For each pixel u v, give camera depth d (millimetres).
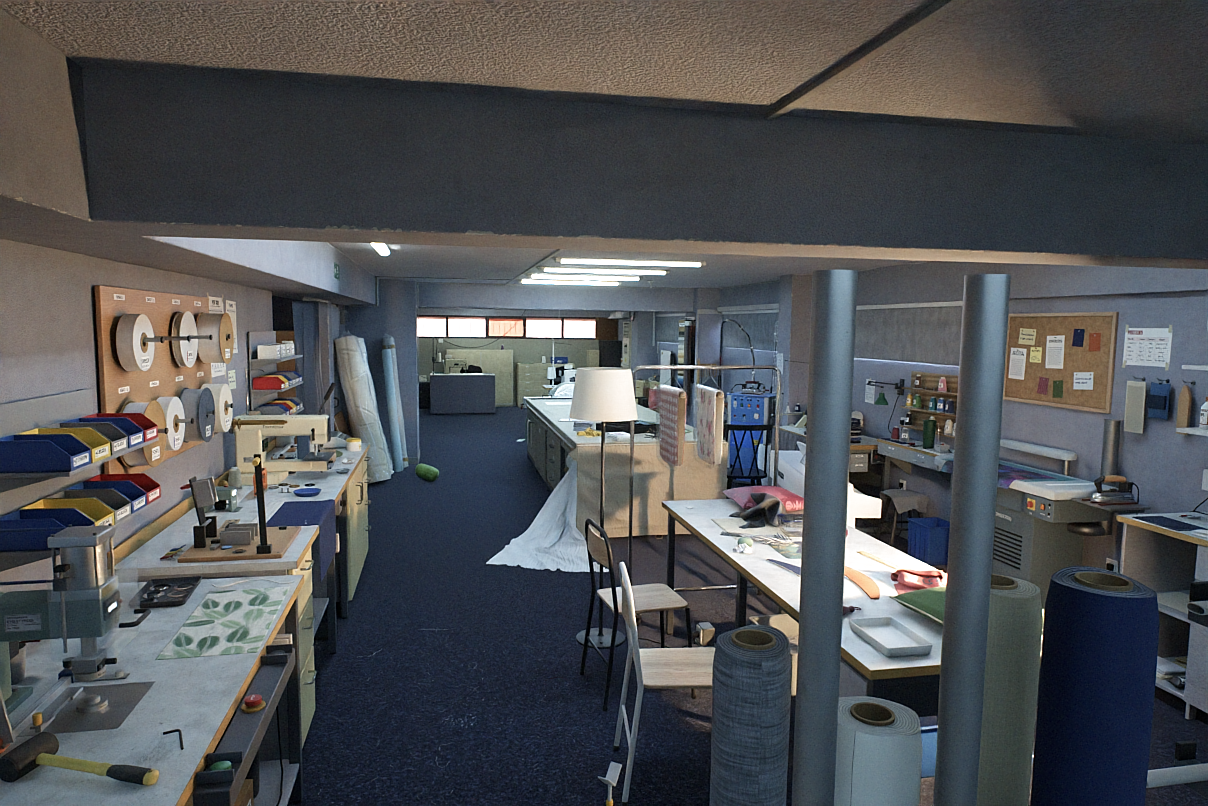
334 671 3999
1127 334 4499
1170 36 1452
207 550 2947
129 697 1909
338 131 1818
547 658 4186
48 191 1553
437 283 10282
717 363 10991
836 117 2035
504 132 1891
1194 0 1294
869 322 7112
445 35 1490
